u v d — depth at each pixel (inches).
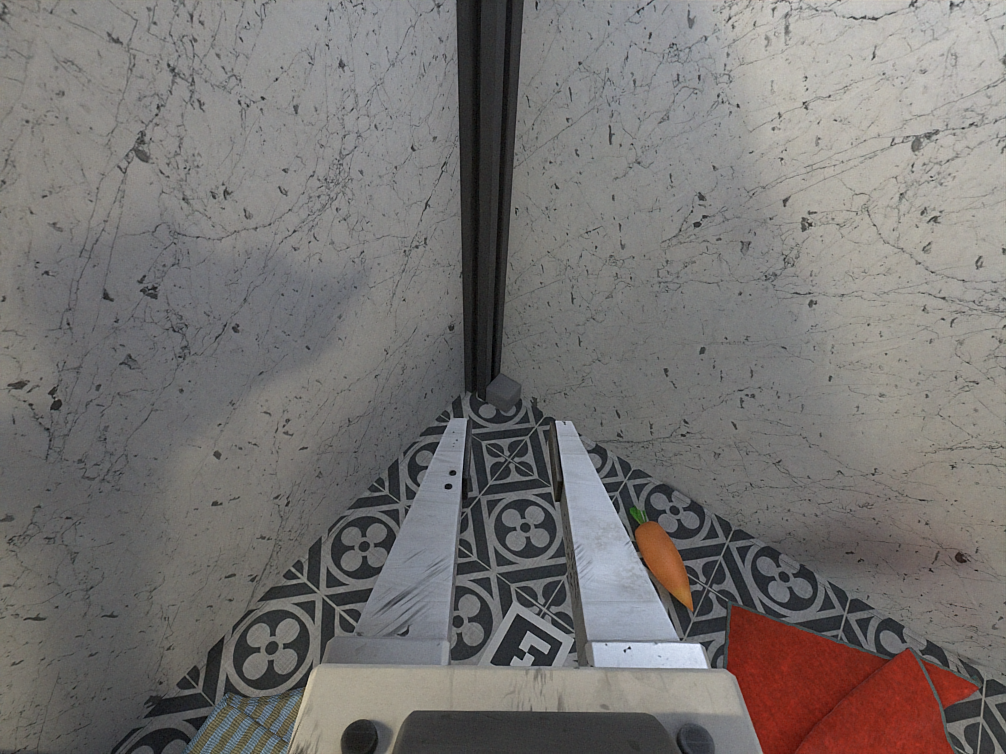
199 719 20.98
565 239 21.81
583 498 6.58
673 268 19.62
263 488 20.19
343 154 15.57
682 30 14.57
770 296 18.04
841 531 23.08
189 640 20.99
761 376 20.37
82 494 13.85
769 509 24.94
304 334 17.93
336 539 25.82
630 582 5.56
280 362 17.62
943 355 15.94
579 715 3.22
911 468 19.04
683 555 26.16
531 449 29.57
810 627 24.30
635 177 18.19
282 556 23.79
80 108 9.88
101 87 9.99
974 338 15.15
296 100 13.47
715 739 3.53
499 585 24.81
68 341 11.71
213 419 16.38
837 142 14.10
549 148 19.49
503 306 26.88
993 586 20.20
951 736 21.86
